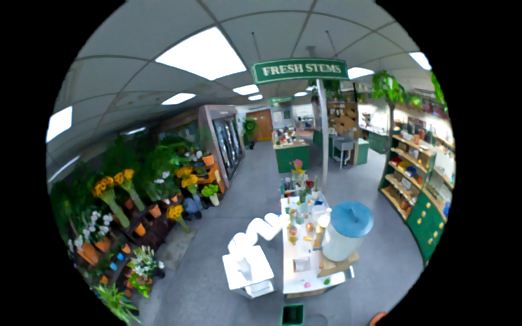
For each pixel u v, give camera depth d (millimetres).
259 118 8063
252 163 5343
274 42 813
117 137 1696
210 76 1486
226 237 2165
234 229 2336
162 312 511
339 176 3141
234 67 1360
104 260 519
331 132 4146
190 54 741
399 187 1288
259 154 6218
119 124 1644
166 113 3136
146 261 1049
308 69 702
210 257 1750
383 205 1621
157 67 712
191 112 2986
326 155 1328
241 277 767
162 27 279
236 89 2845
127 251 1090
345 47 681
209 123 3090
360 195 2208
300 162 2540
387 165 1687
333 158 4047
